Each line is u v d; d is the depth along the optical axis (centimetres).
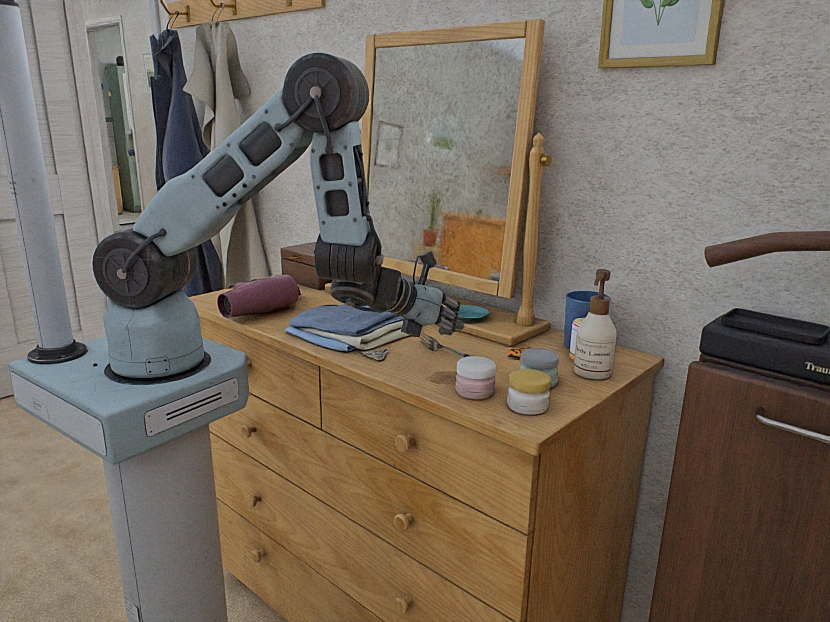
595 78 123.5
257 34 190.0
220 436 162.7
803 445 93.6
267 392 142.5
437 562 115.7
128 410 89.6
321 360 122.6
